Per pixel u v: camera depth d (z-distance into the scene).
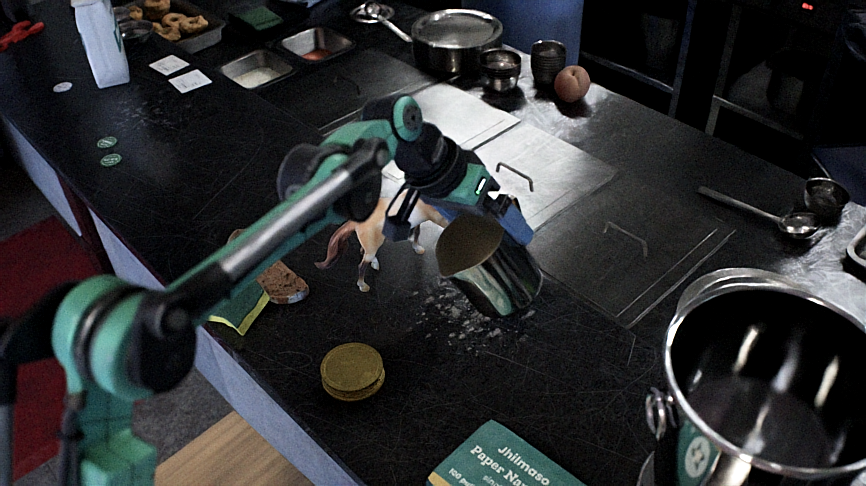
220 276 0.409
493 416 0.882
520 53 1.863
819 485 0.563
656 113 1.640
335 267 1.082
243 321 0.977
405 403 0.901
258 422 2.004
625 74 3.225
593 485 0.809
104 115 1.424
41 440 2.084
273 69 1.916
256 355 0.963
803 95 2.768
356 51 1.897
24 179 3.058
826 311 0.673
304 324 1.001
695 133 1.578
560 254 1.297
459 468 0.765
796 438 0.753
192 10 2.036
